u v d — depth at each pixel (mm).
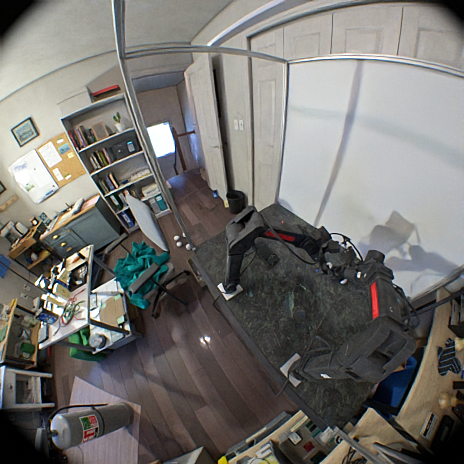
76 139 1011
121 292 1137
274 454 277
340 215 716
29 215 1047
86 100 857
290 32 530
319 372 245
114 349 907
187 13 615
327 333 479
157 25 677
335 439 309
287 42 594
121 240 1030
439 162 243
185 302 1239
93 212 1437
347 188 616
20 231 898
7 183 681
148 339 1019
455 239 252
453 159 197
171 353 948
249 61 884
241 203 2082
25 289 876
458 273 243
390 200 459
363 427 175
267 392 722
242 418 593
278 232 395
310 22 412
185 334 1071
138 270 973
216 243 884
